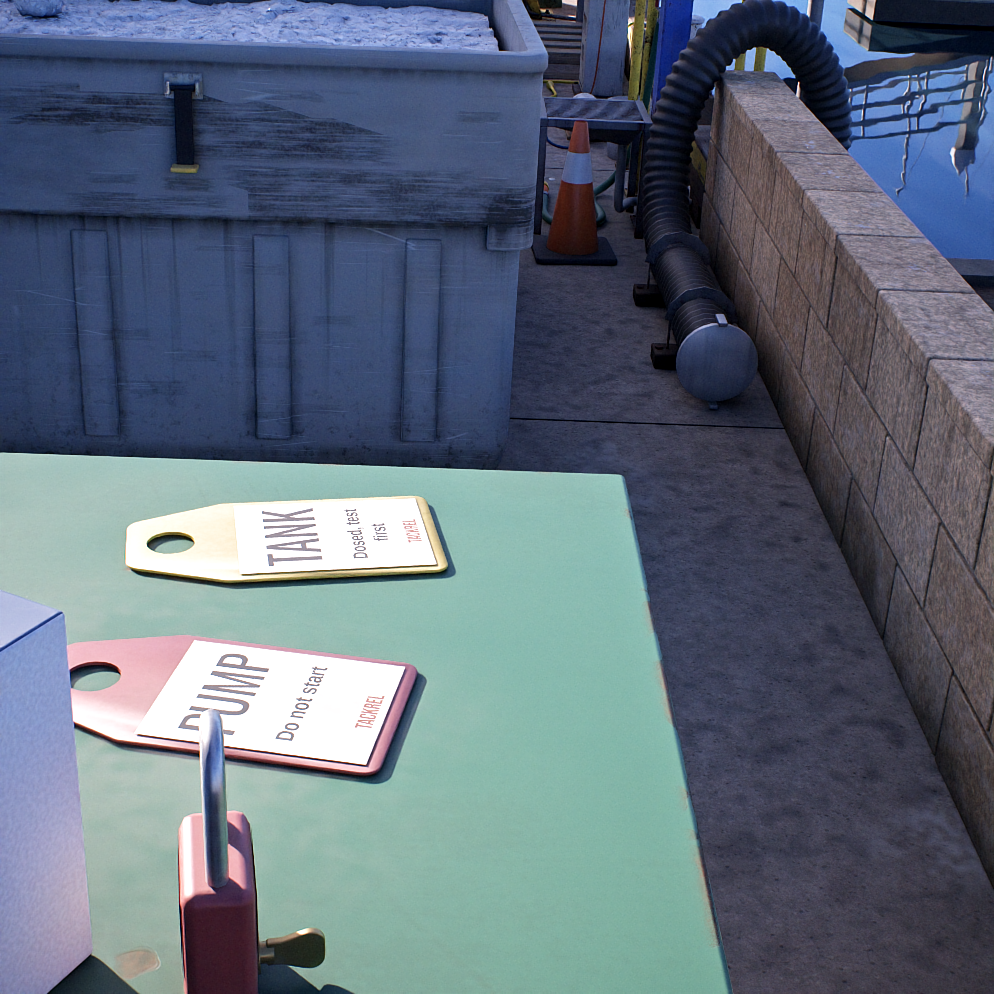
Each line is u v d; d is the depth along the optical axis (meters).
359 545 0.658
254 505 0.687
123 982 0.427
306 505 0.689
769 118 4.727
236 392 3.112
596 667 0.584
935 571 2.835
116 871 0.468
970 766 2.611
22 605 0.390
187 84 2.817
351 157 2.897
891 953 2.351
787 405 4.112
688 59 5.208
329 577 0.635
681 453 3.981
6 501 0.684
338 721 0.540
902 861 2.549
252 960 0.405
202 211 2.924
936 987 2.290
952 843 2.597
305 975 0.433
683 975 0.440
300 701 0.550
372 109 2.860
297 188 2.916
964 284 3.314
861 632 3.209
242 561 0.640
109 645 0.578
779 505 3.733
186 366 3.081
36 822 0.399
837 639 3.180
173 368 3.081
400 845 0.485
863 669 3.080
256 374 3.092
